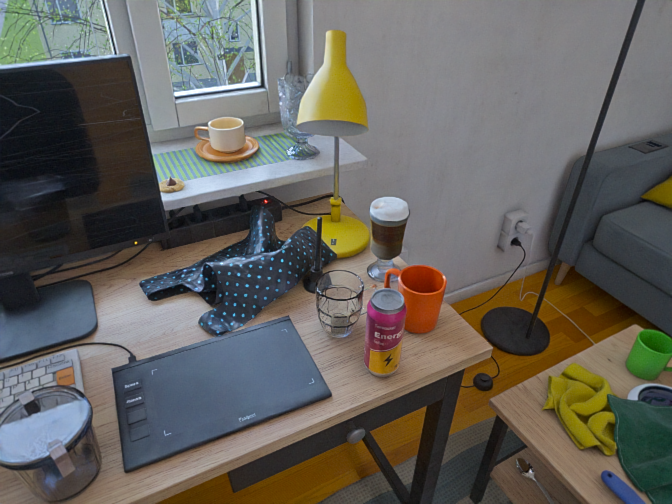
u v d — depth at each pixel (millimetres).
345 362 806
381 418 839
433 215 1706
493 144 1658
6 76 655
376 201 926
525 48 1500
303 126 838
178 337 846
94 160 762
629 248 1714
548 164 1853
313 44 1185
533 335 1848
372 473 1417
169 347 827
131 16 1041
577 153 1900
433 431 985
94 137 745
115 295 933
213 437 679
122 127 756
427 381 795
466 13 1338
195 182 1054
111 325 867
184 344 833
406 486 1380
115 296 931
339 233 1077
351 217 1144
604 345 1265
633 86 1842
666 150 1863
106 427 700
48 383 737
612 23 1616
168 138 1234
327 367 796
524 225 1869
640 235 1692
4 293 858
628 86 1828
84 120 726
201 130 1262
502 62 1487
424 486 1095
